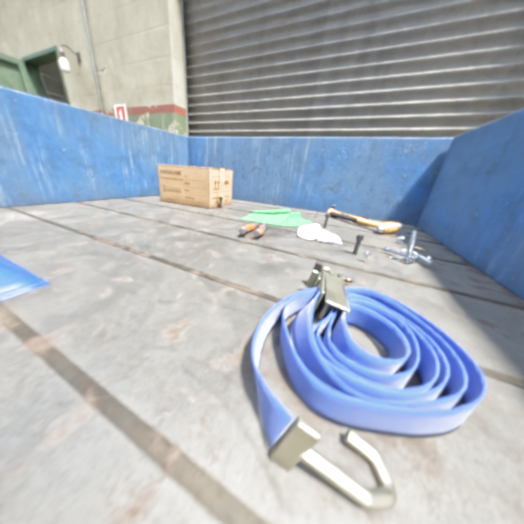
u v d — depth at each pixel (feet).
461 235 1.828
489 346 0.775
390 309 0.831
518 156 1.416
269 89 5.276
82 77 7.317
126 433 0.439
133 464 0.398
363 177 3.077
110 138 2.923
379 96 4.403
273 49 4.995
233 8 5.095
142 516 0.340
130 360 0.606
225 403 0.515
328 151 3.174
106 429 0.446
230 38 5.304
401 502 0.377
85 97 7.581
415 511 0.368
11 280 0.930
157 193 3.867
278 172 3.629
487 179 1.675
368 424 0.463
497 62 3.569
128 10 5.680
